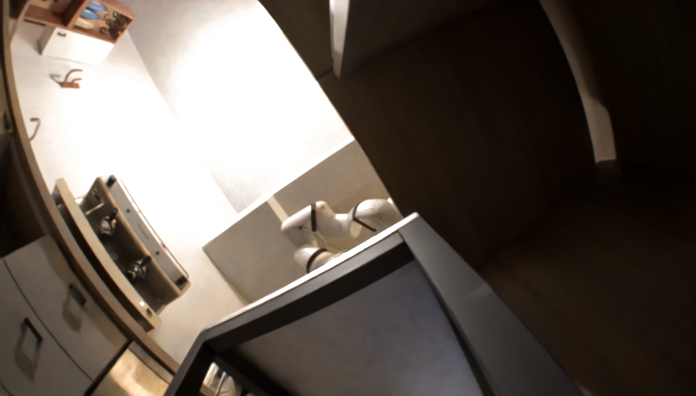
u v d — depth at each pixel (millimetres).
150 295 935
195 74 2434
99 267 633
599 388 114
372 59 322
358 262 284
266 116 2616
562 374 62
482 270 415
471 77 334
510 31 303
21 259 315
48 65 873
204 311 1600
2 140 314
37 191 433
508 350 94
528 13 286
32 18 484
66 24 816
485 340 109
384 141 368
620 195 264
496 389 81
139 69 2197
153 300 935
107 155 1375
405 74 337
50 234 450
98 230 815
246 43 2354
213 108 2569
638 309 132
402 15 188
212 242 1971
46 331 307
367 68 335
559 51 304
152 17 2135
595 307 192
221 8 2193
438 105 350
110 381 407
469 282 155
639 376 79
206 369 284
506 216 405
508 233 416
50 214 458
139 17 2107
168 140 2276
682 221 117
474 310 132
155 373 574
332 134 2685
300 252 765
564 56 306
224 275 2067
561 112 342
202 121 2609
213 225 2341
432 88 343
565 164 373
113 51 1768
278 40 2358
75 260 503
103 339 476
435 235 234
